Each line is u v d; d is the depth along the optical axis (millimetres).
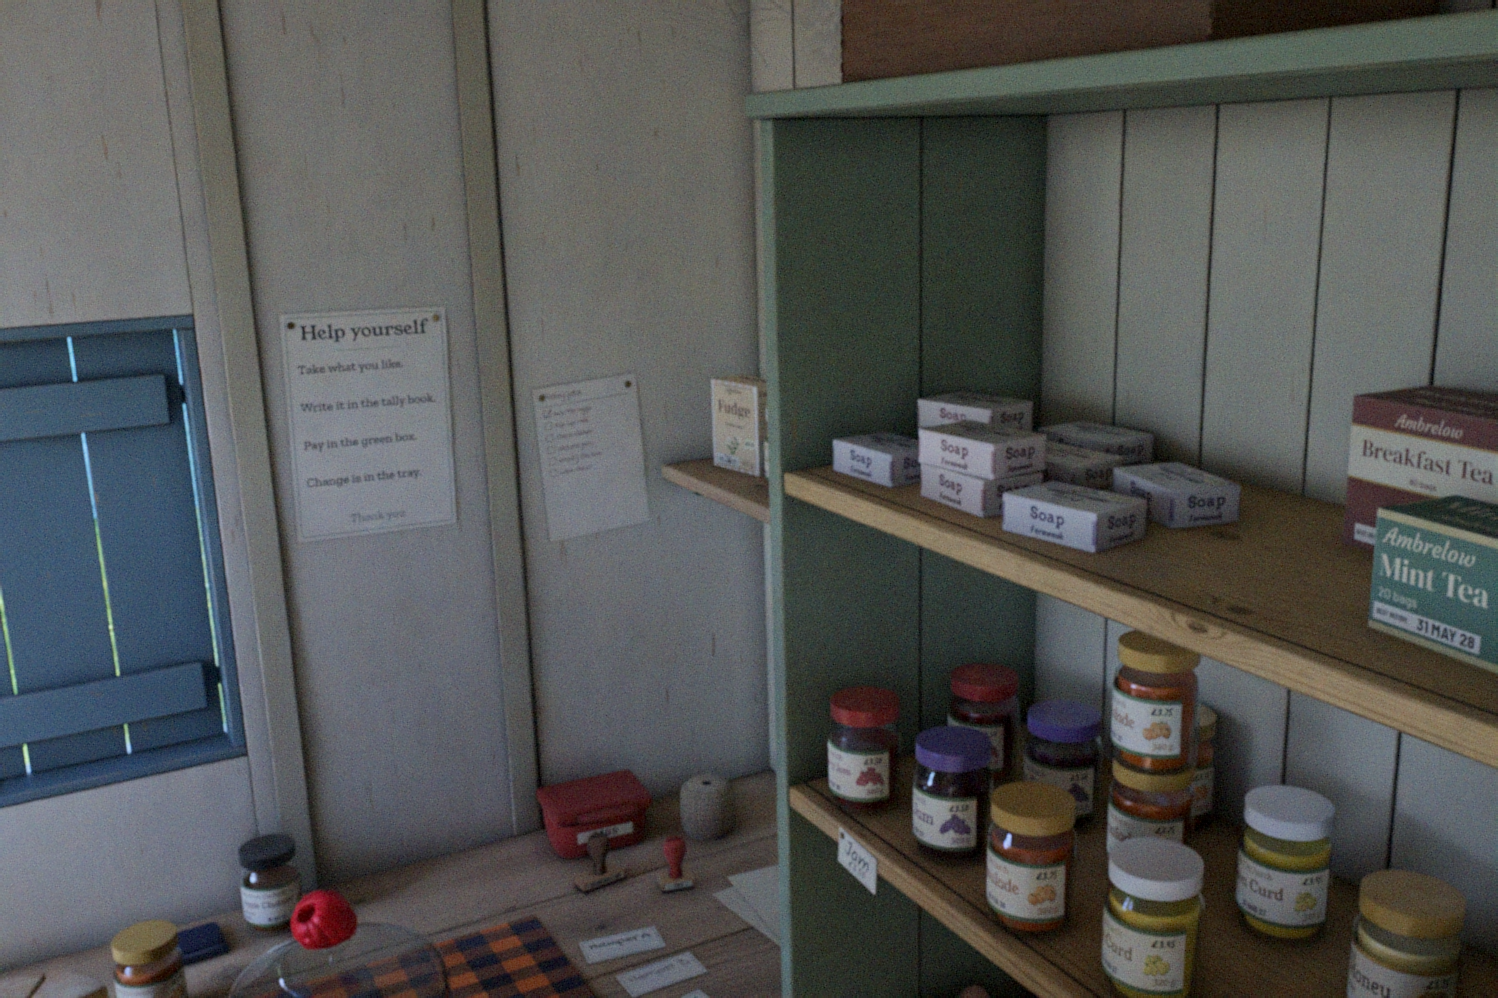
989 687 1324
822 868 1405
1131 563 972
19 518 1581
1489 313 980
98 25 1482
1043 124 1355
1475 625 760
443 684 1820
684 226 1858
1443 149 993
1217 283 1195
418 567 1772
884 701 1294
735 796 2011
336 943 1376
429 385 1730
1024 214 1365
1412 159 1016
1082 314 1349
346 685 1757
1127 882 977
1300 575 933
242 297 1598
